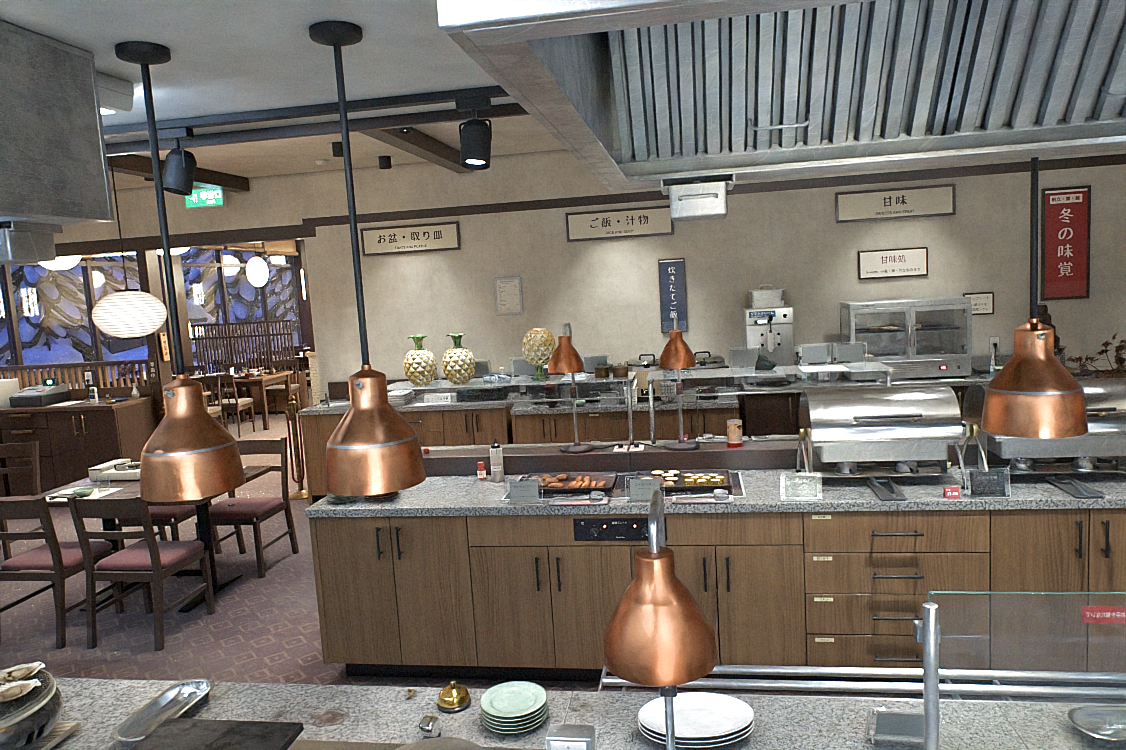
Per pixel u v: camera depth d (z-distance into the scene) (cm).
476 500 359.7
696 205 133.8
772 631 335.8
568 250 679.2
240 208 722.6
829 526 326.5
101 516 416.1
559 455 398.3
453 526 353.2
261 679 381.8
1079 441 322.9
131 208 740.1
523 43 52.3
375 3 127.2
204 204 703.9
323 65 160.0
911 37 119.4
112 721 201.4
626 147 136.3
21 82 127.0
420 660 364.0
